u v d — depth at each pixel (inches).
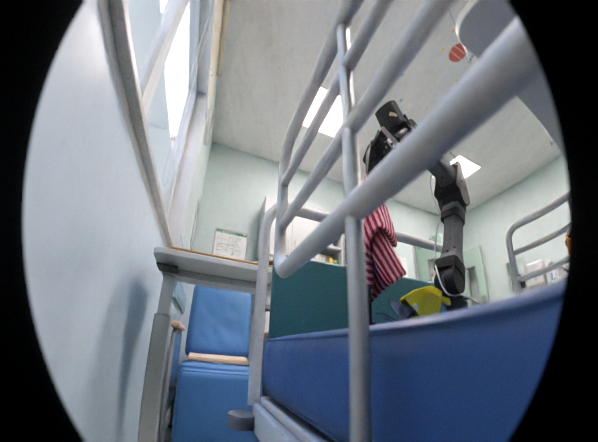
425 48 89.63
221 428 50.83
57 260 13.14
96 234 18.50
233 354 77.47
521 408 3.85
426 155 5.98
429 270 161.29
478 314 5.54
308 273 29.18
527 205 145.52
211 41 60.54
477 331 5.37
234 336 80.04
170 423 68.67
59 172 12.33
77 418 15.75
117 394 27.14
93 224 17.76
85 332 17.87
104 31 14.06
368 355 7.47
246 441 51.96
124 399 30.26
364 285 8.15
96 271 19.23
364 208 8.34
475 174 151.48
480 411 4.74
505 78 4.04
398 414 7.01
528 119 109.22
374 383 8.29
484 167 144.86
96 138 16.25
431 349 6.42
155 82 39.75
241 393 54.67
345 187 9.56
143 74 36.04
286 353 17.15
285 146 20.79
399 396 7.12
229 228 129.74
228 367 58.64
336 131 129.34
